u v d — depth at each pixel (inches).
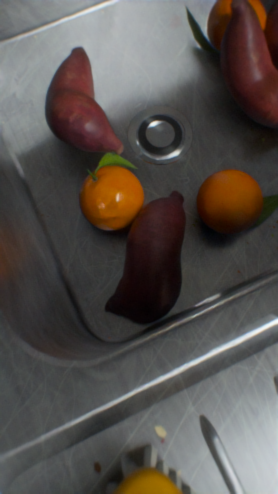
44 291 14.25
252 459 8.23
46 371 8.41
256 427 8.38
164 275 17.36
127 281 17.96
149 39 23.73
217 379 8.61
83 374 8.40
